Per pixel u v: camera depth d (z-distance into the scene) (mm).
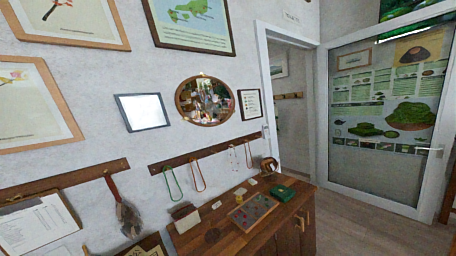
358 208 1581
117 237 630
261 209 784
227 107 902
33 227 455
